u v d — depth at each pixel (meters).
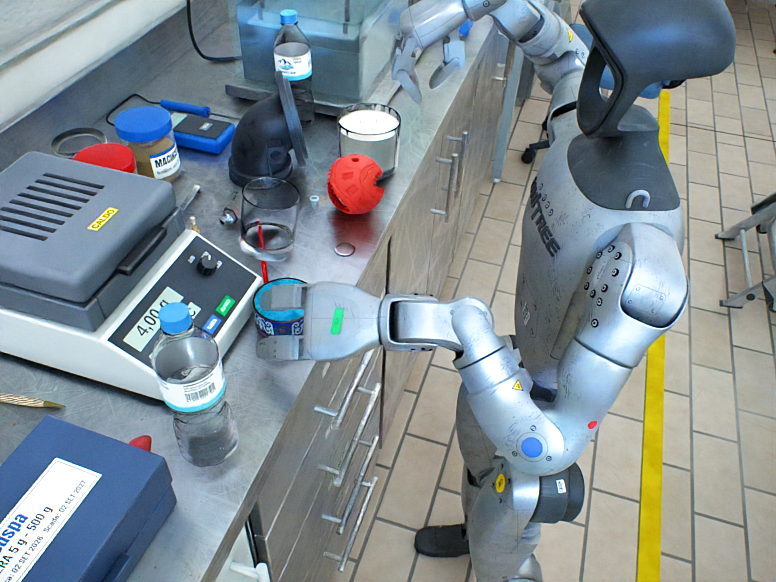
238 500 0.672
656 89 2.338
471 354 0.673
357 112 1.097
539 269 0.752
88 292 0.678
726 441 1.817
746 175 2.781
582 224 0.682
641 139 0.665
